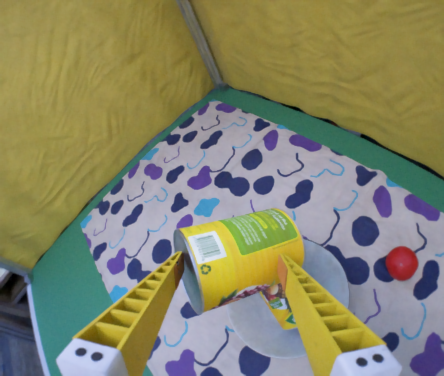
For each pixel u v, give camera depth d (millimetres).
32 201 593
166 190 651
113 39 544
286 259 167
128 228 618
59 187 655
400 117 404
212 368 350
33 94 463
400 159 465
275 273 180
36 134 523
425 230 360
